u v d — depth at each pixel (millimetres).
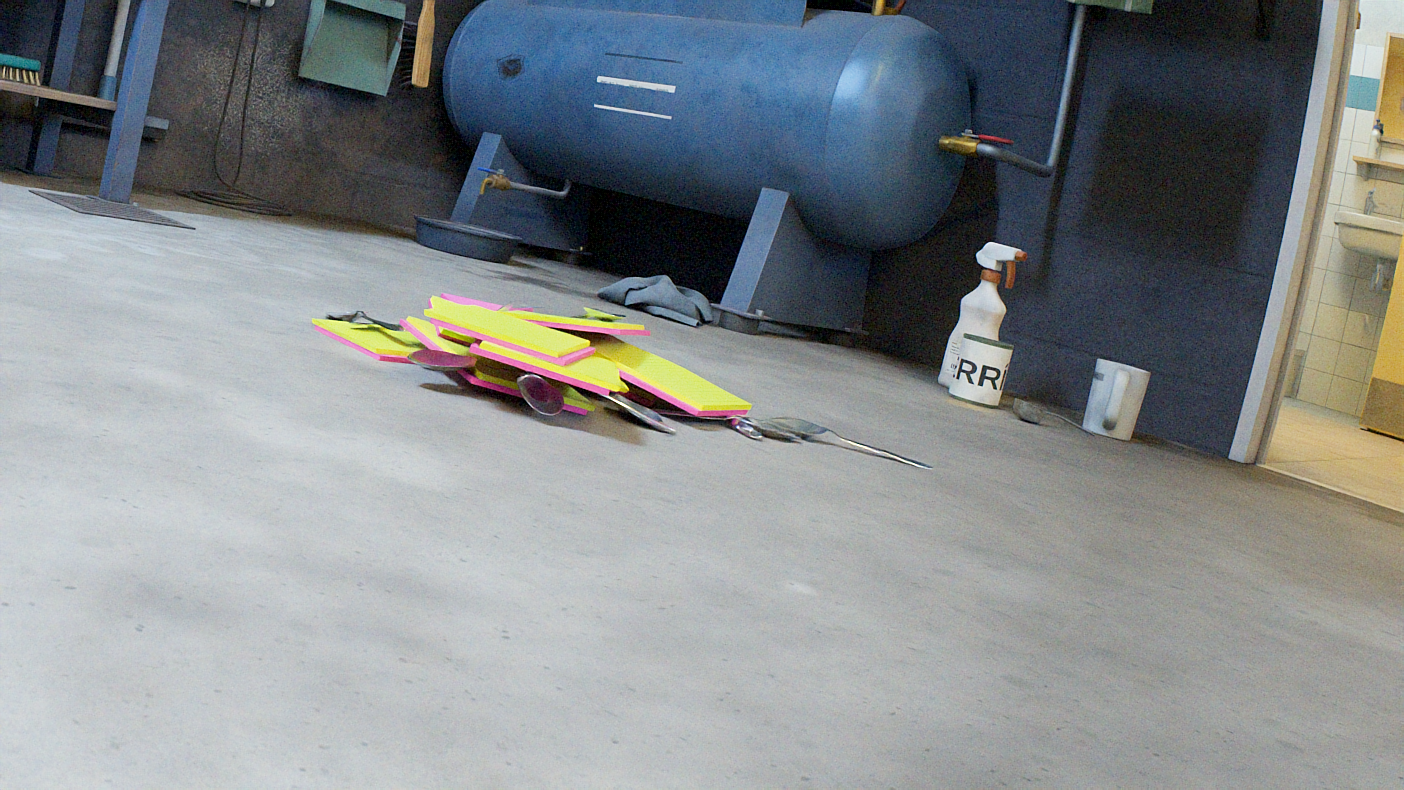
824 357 2021
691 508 823
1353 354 4475
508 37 2724
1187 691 584
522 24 2710
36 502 592
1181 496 1271
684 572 674
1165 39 1921
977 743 485
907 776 445
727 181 2250
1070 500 1115
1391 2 4397
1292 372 4611
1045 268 2095
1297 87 1707
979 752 476
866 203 2018
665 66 2335
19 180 2212
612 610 592
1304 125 1694
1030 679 577
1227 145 1812
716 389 1211
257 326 1209
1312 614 797
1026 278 2126
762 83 2138
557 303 1995
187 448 738
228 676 447
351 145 2934
